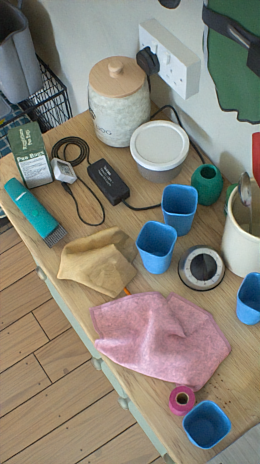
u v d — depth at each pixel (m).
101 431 1.694
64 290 0.988
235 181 1.050
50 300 1.900
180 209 1.018
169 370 0.900
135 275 0.992
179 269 0.973
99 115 1.033
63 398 1.747
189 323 0.939
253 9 0.605
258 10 0.597
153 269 0.963
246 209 0.960
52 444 1.684
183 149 1.016
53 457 1.665
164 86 1.081
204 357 0.911
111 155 1.112
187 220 0.948
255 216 0.985
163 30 0.931
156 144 1.028
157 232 0.950
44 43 1.630
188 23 0.859
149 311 0.950
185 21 0.863
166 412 0.882
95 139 1.133
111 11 1.084
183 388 0.848
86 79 1.482
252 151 0.844
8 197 1.083
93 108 1.032
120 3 1.026
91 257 0.935
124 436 1.682
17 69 1.480
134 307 0.960
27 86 1.563
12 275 1.951
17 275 1.949
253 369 0.903
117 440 1.678
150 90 1.047
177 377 0.890
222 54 0.729
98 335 0.947
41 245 1.031
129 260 1.000
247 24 0.632
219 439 0.771
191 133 1.100
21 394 1.760
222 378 0.900
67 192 1.079
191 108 1.035
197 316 0.943
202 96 0.968
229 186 0.973
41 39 1.633
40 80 1.587
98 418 1.712
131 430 1.689
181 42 0.915
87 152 1.119
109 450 1.666
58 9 1.347
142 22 0.942
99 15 1.149
